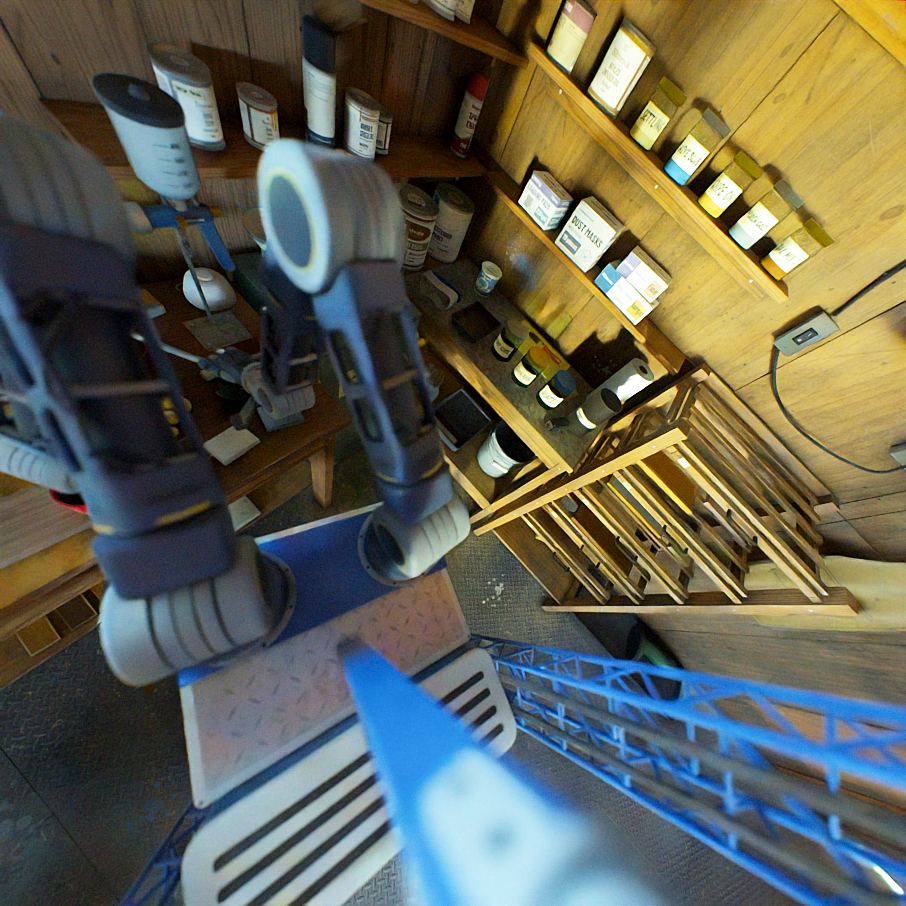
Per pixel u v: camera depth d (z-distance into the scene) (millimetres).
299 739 440
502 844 65
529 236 1172
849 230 725
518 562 1848
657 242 950
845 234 731
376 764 143
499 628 1634
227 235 827
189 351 743
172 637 264
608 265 964
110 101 392
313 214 222
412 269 1158
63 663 1003
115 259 234
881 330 774
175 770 1005
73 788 914
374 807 397
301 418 768
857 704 203
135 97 410
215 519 277
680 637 1866
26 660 856
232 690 432
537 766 1435
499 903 52
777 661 1517
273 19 603
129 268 247
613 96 770
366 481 1676
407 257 1109
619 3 754
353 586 513
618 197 950
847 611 749
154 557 253
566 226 969
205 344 762
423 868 71
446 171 986
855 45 606
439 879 67
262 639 403
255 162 633
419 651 547
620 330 1151
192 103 536
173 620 265
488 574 1737
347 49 715
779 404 949
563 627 1789
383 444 333
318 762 395
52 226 207
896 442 863
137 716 1019
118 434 240
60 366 221
